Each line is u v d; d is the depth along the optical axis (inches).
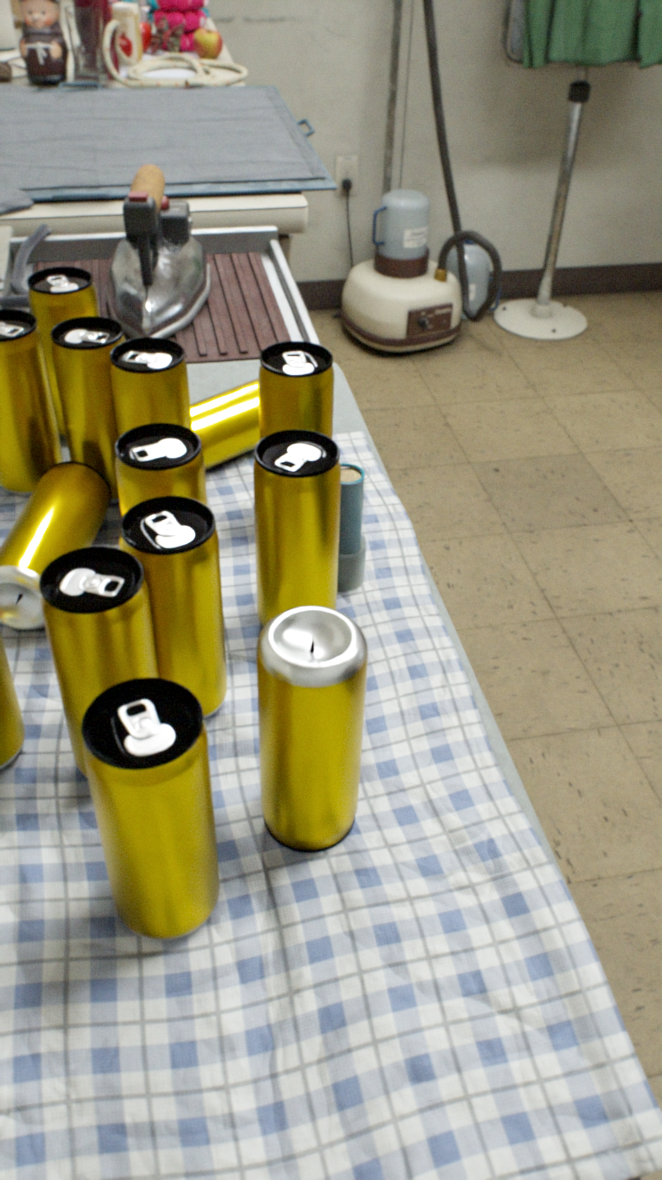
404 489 94.73
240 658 25.01
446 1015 17.93
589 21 99.67
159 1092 16.76
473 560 86.41
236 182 55.27
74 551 19.66
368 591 27.18
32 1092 16.71
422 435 102.59
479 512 92.09
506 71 111.89
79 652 18.93
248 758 22.48
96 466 28.91
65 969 18.43
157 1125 16.35
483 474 97.14
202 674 22.15
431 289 112.65
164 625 20.95
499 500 93.70
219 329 41.11
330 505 22.95
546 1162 16.05
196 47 78.87
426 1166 15.95
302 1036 17.57
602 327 124.07
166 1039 17.46
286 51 106.18
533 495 94.51
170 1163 15.90
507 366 115.15
